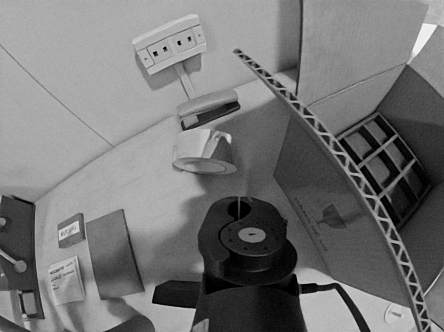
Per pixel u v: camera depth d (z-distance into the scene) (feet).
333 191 0.457
